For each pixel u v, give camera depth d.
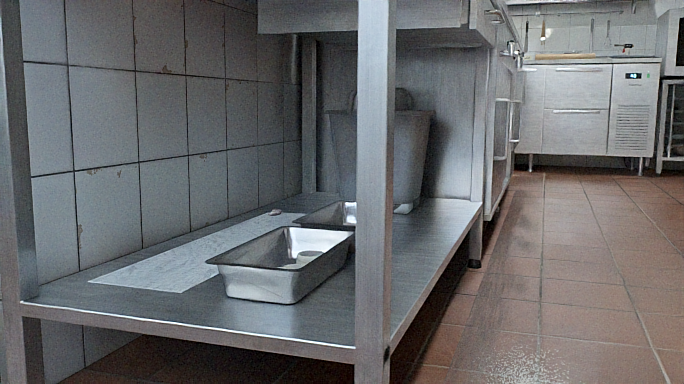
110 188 1.309
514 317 1.582
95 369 1.257
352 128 1.775
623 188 4.072
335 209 1.560
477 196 2.020
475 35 1.717
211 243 1.397
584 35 5.364
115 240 1.333
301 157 2.329
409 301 0.998
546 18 5.443
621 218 2.986
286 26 1.593
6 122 0.943
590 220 2.928
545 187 4.096
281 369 1.263
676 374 1.252
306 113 2.170
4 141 0.949
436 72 2.086
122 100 1.331
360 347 0.806
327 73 2.209
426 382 1.209
